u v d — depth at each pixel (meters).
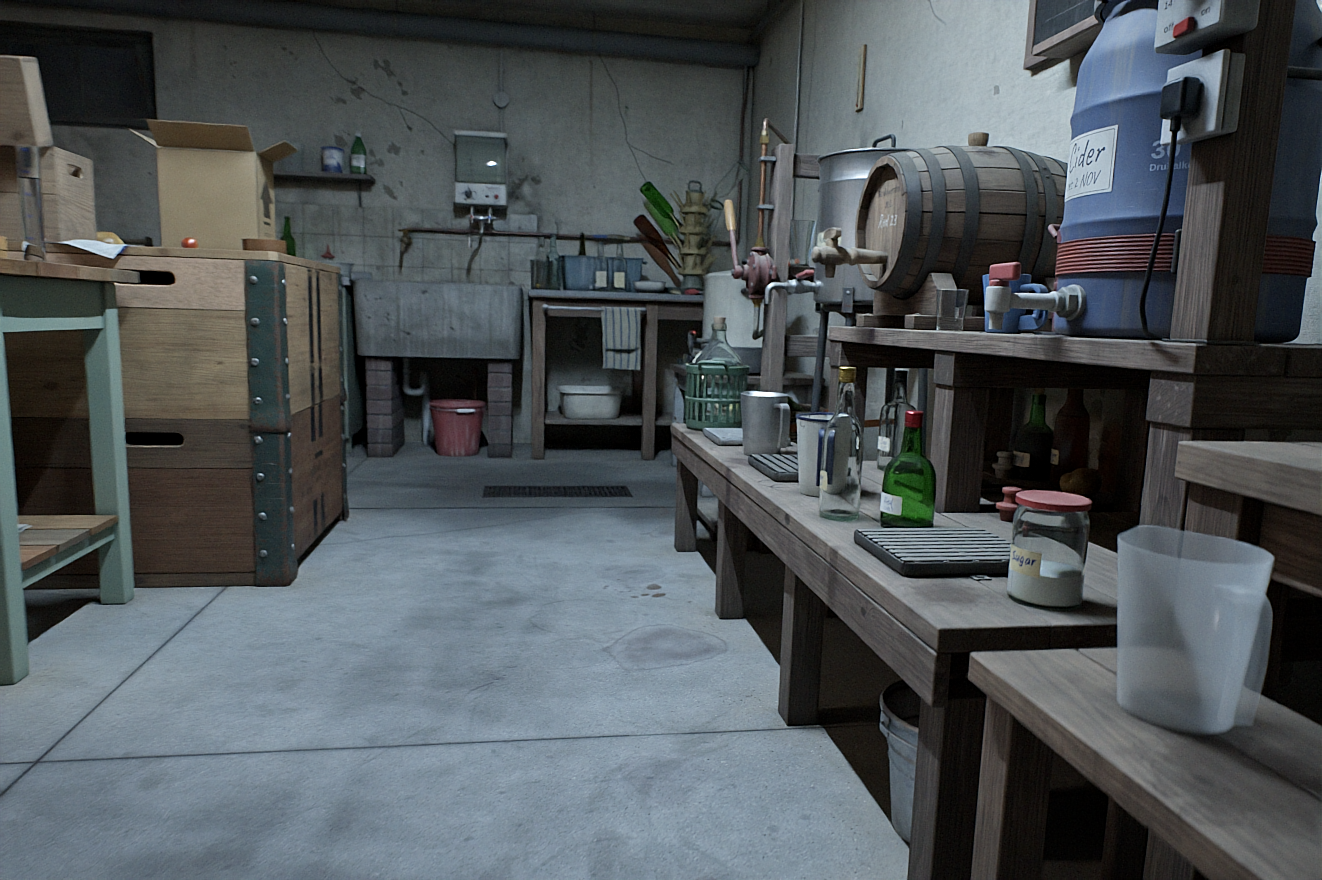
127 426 2.206
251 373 2.230
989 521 1.522
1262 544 0.856
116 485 2.101
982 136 1.877
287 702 1.644
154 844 1.203
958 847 1.037
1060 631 1.003
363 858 1.186
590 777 1.411
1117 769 0.682
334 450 2.893
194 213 2.574
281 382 2.250
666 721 1.613
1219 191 0.966
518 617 2.138
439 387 4.874
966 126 2.513
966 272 1.806
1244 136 0.953
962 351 1.501
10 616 1.665
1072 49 1.964
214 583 2.297
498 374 4.389
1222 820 0.609
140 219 4.520
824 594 1.351
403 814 1.292
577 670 1.831
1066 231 1.271
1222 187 0.962
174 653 1.856
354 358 4.423
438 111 4.662
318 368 2.662
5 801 1.294
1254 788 0.654
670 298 4.374
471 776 1.403
